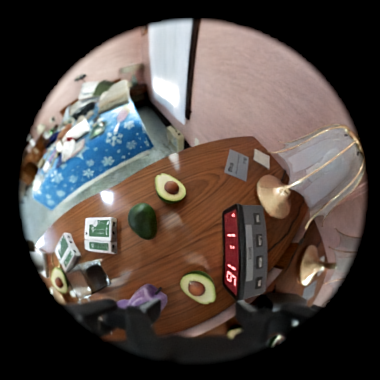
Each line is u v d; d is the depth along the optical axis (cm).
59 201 62.7
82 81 62.0
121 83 75.2
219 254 23.3
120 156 85.2
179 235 24.4
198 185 30.4
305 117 20.2
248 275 14.0
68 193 68.0
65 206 88.4
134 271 19.4
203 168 33.0
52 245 14.9
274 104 28.2
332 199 9.0
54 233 17.0
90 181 83.7
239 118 48.2
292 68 11.1
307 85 11.6
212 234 25.2
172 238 23.9
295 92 17.4
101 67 64.7
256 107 36.2
